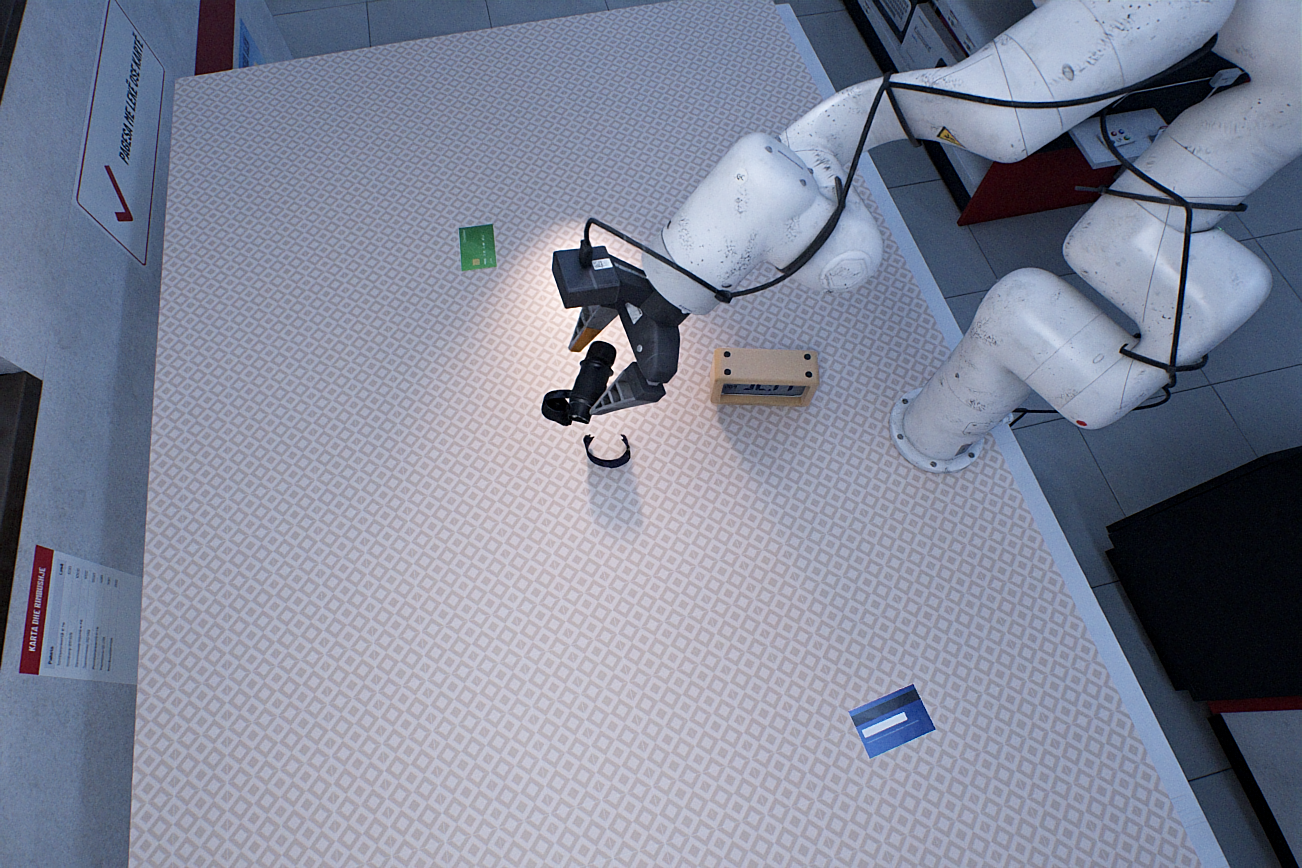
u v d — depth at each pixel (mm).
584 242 507
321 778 746
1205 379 1966
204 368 961
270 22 2144
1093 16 434
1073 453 1864
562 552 855
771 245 507
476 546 858
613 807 738
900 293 1024
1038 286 650
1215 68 1771
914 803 741
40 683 797
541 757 758
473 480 894
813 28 2597
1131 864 717
